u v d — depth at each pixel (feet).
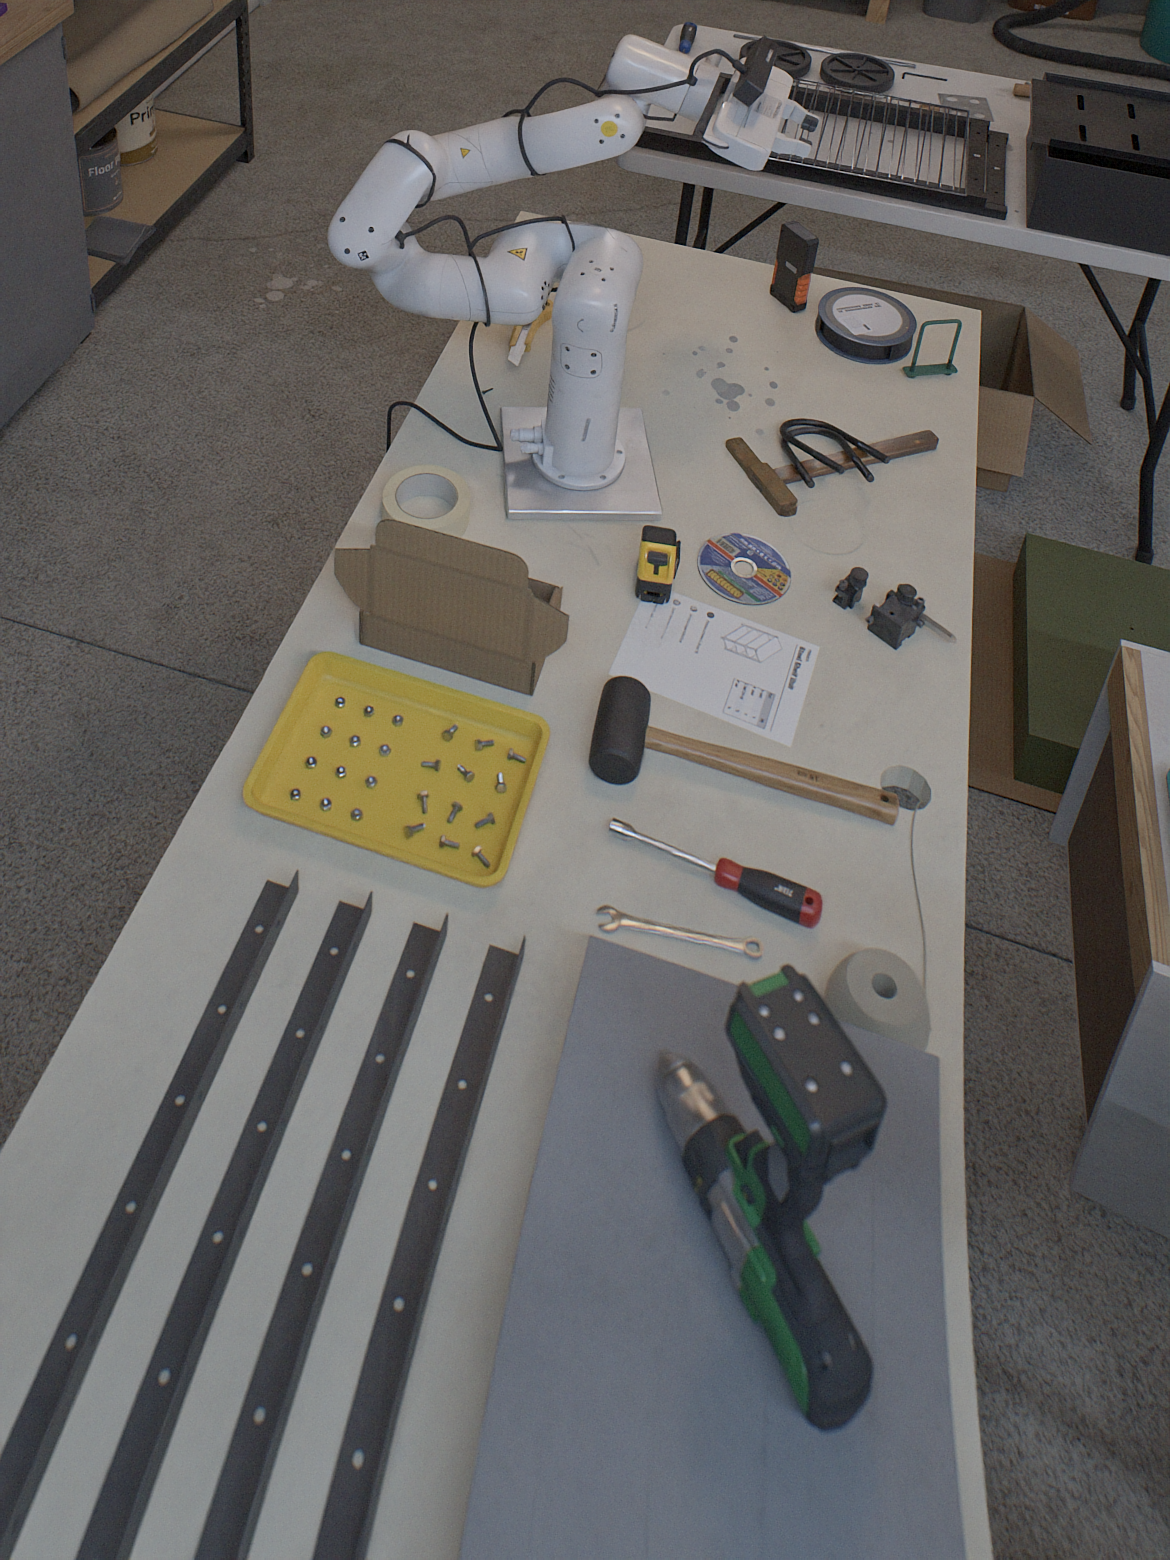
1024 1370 6.049
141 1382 3.754
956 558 6.109
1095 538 9.738
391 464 6.410
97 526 9.400
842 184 8.783
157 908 4.680
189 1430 3.695
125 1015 4.407
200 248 12.085
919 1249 3.777
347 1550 3.562
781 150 5.853
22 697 8.290
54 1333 3.814
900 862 4.933
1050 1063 6.908
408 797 5.027
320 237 12.296
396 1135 4.169
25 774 7.883
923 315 7.549
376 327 11.269
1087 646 8.444
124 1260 3.849
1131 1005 6.269
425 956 4.578
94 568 9.103
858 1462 3.486
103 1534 3.581
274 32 15.619
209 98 14.295
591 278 5.859
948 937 4.727
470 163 6.089
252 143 13.245
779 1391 3.551
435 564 5.233
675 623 5.730
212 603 8.902
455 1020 4.429
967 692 5.534
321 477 9.848
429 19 16.080
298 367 10.819
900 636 5.650
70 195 9.933
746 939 4.656
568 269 6.008
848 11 16.745
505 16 16.237
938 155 9.196
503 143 6.053
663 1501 3.411
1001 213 8.557
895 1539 3.417
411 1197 4.043
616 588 5.869
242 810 4.976
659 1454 3.457
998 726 8.397
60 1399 3.643
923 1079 4.087
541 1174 3.842
